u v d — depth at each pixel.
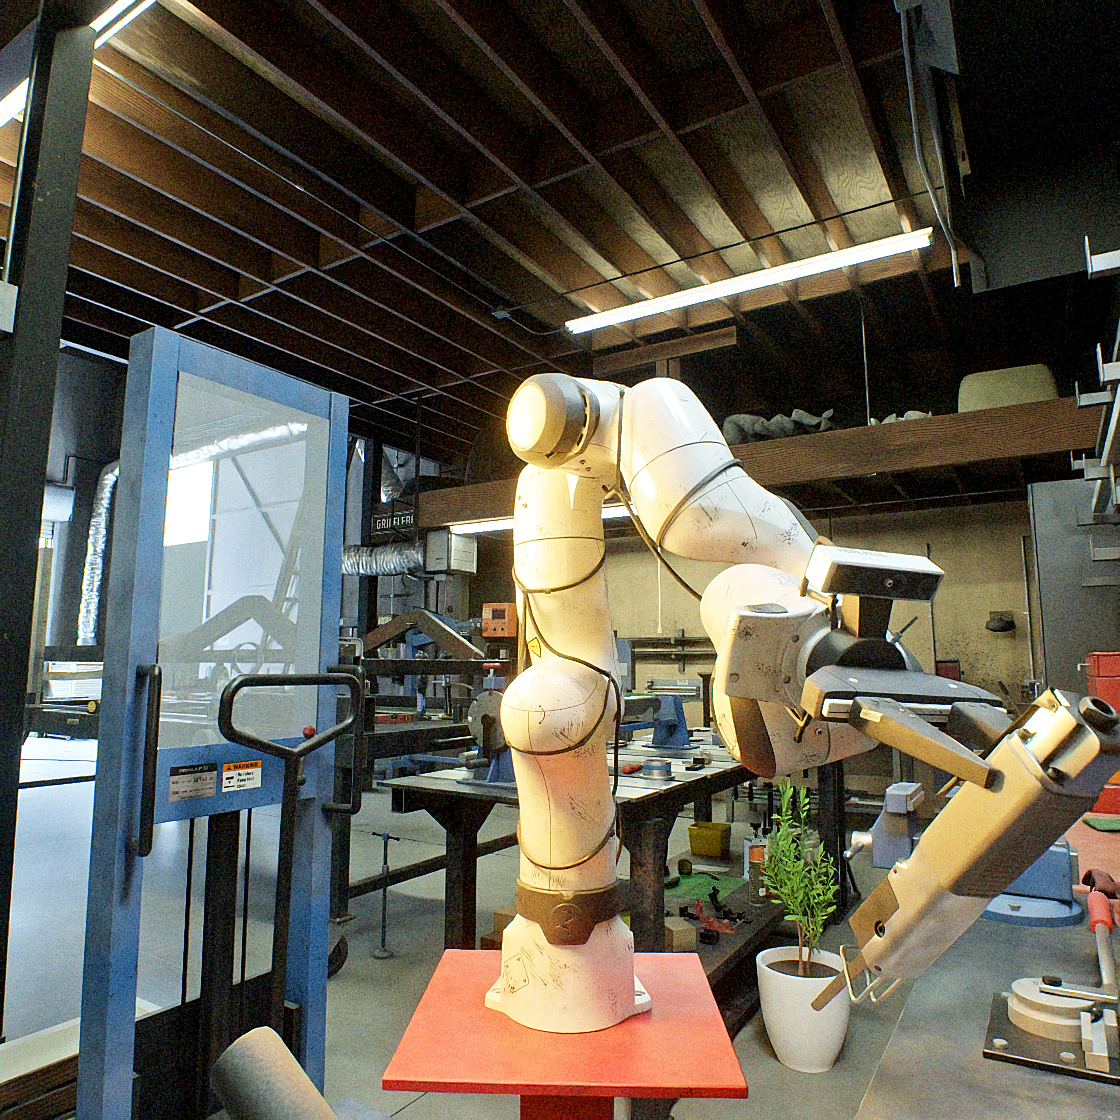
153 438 1.622
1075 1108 0.644
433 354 6.457
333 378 7.129
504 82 3.697
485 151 3.768
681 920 2.783
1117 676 2.294
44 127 2.547
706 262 5.046
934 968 0.960
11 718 2.356
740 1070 0.734
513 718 0.815
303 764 1.837
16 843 5.358
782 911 3.150
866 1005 2.900
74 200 2.620
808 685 0.487
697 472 0.740
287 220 4.747
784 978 2.429
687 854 4.073
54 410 13.376
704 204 4.696
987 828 0.395
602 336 6.167
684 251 4.732
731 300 5.415
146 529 1.596
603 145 3.778
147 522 1.599
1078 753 0.365
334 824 3.221
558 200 4.299
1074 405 4.490
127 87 3.494
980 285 3.781
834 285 5.218
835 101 3.802
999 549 6.369
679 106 3.631
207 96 3.384
